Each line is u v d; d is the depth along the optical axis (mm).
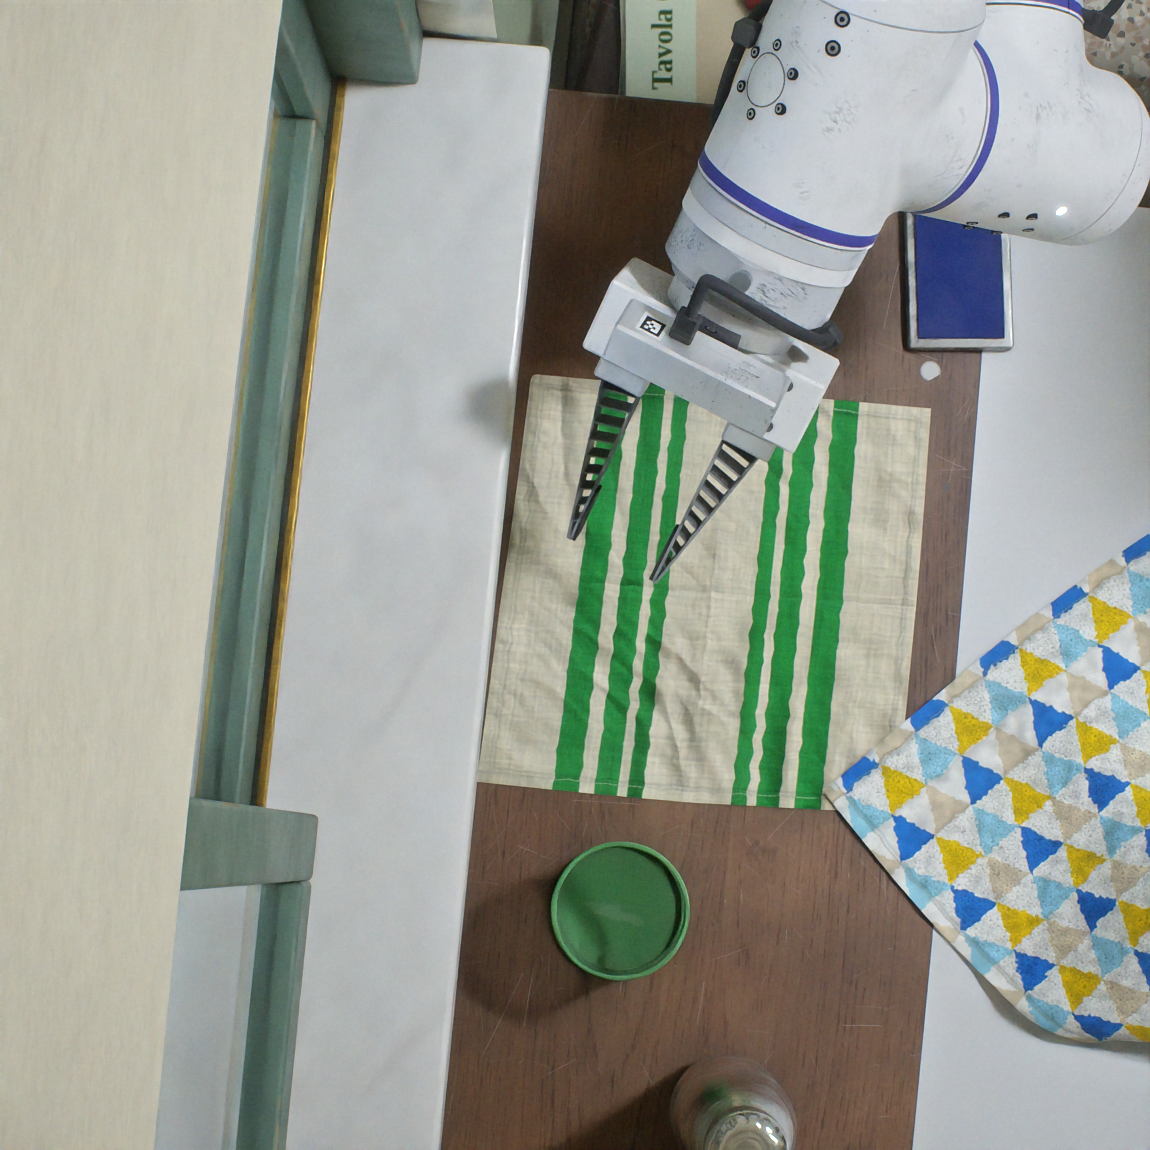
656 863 1661
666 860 1567
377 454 1427
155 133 515
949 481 1688
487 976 1657
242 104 617
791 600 1679
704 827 1666
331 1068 1395
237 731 1368
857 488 1687
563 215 1705
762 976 1657
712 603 1679
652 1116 1648
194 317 583
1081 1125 1646
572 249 1703
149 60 501
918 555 1682
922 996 1656
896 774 1665
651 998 1656
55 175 434
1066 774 1656
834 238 1325
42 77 417
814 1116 1648
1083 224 1421
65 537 471
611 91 2041
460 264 1437
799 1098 1650
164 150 527
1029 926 1649
